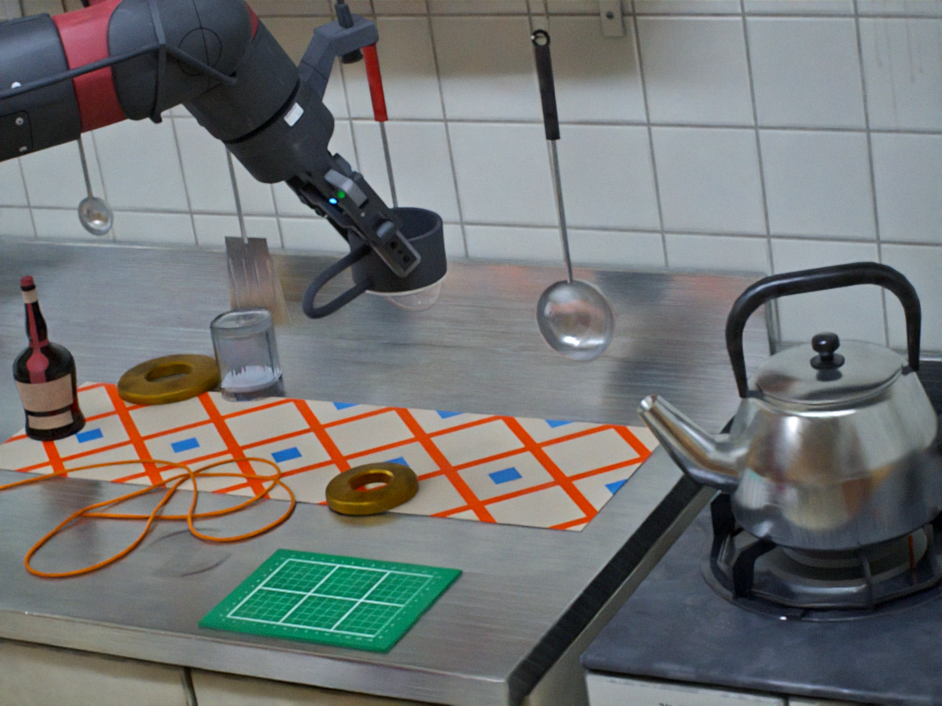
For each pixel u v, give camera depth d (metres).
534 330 2.468
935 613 1.902
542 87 2.273
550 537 2.112
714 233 2.339
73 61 1.571
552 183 2.398
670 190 2.341
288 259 2.573
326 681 1.994
